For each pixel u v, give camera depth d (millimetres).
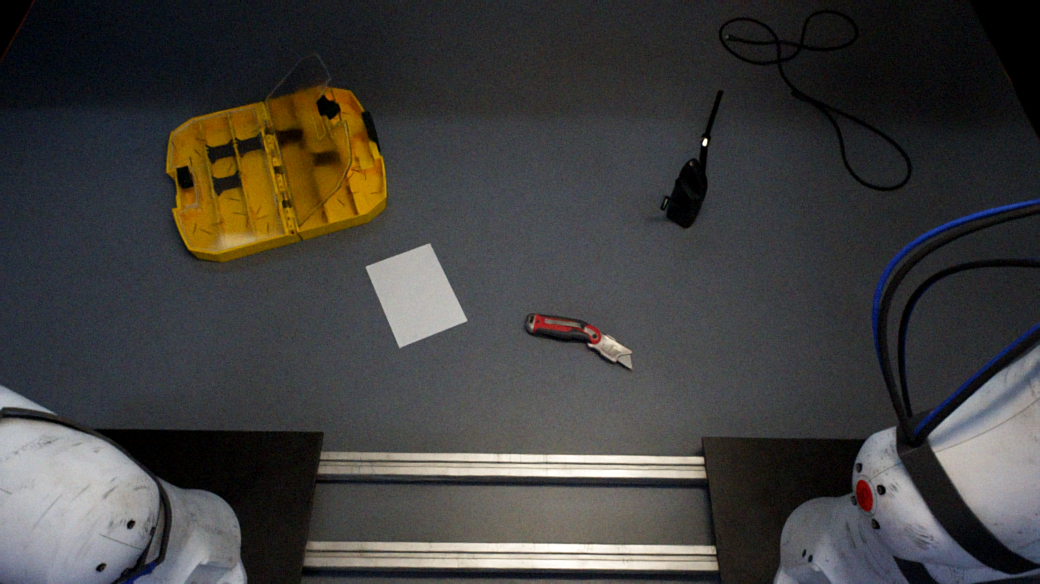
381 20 1323
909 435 480
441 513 863
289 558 798
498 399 940
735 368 972
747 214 1109
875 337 481
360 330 988
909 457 481
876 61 1296
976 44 1327
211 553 730
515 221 1091
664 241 1078
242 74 1242
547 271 1046
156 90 1217
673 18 1345
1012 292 1046
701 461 872
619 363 972
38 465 463
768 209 1115
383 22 1320
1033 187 1150
